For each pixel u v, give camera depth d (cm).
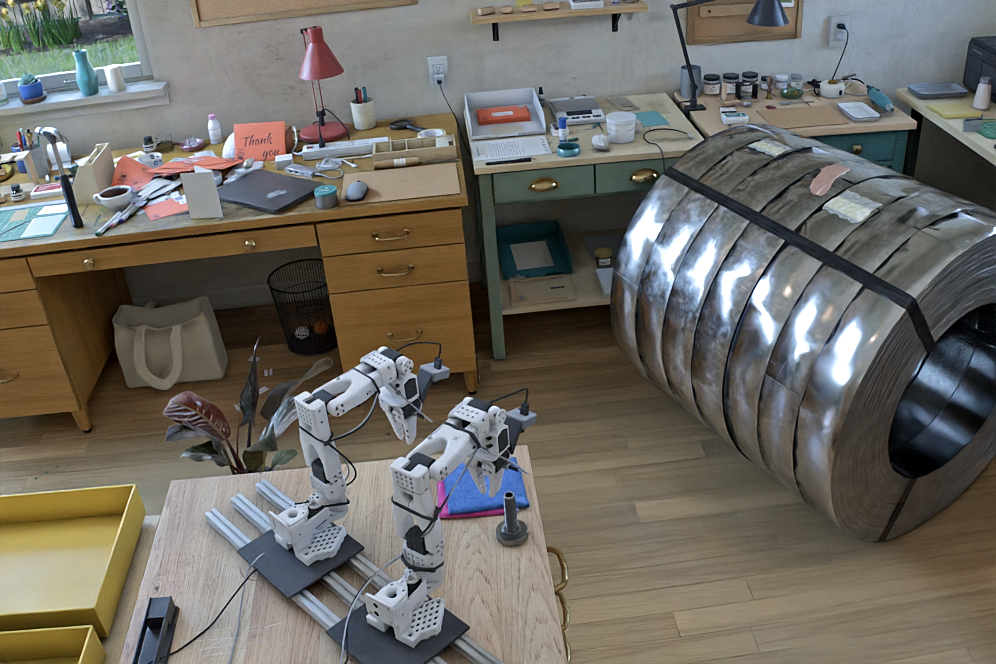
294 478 164.7
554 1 331.4
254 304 383.3
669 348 255.4
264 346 355.7
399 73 340.0
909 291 199.9
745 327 228.9
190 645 133.0
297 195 283.6
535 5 319.3
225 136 345.8
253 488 162.9
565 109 329.7
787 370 217.7
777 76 347.5
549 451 291.8
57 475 295.0
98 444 308.3
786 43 346.8
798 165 244.0
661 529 259.1
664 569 246.1
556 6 320.9
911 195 223.1
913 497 240.6
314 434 138.2
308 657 130.3
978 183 385.8
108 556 158.8
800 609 230.5
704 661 219.3
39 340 289.9
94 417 322.0
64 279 303.0
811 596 233.8
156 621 134.1
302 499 159.7
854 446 212.0
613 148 304.0
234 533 150.8
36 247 272.2
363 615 133.2
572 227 379.7
